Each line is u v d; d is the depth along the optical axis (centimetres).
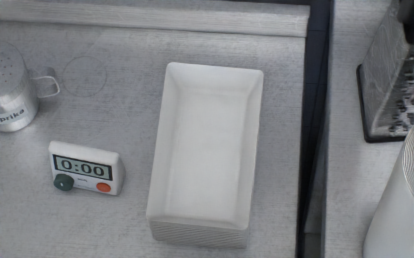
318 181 148.9
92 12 118.1
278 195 112.9
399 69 90.8
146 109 117.2
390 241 86.3
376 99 98.9
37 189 114.1
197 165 106.7
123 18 118.8
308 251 172.1
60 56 119.9
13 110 111.7
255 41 119.8
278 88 117.5
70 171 111.3
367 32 108.6
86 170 110.3
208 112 108.8
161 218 103.1
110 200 113.4
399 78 92.2
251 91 108.6
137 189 113.7
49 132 116.5
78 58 119.8
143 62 119.3
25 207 113.4
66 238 112.0
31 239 112.1
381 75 96.3
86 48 120.2
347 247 100.3
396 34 89.8
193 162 106.9
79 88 118.4
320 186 150.9
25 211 113.3
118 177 110.8
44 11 118.8
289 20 116.1
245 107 108.7
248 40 119.9
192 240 107.4
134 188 113.8
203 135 107.9
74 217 112.8
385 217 85.1
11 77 108.8
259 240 111.2
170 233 105.8
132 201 113.3
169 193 105.7
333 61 107.6
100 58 119.7
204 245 108.1
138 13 117.4
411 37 100.1
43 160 115.3
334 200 102.1
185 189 105.8
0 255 111.5
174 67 108.2
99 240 111.8
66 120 117.0
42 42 120.7
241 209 103.5
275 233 111.4
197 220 103.7
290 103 116.8
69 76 119.0
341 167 103.3
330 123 105.1
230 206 105.0
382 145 104.0
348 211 101.6
